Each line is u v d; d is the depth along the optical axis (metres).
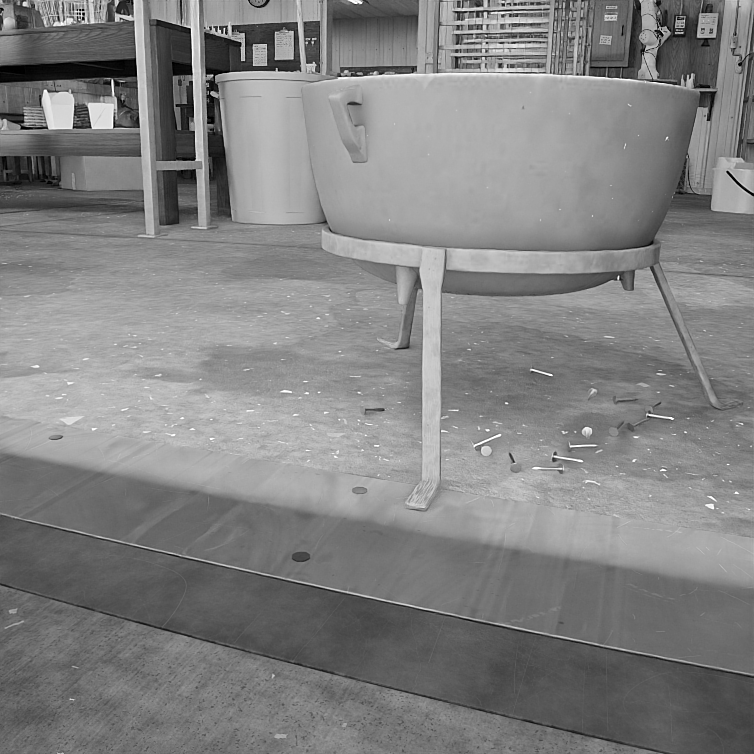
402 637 0.452
